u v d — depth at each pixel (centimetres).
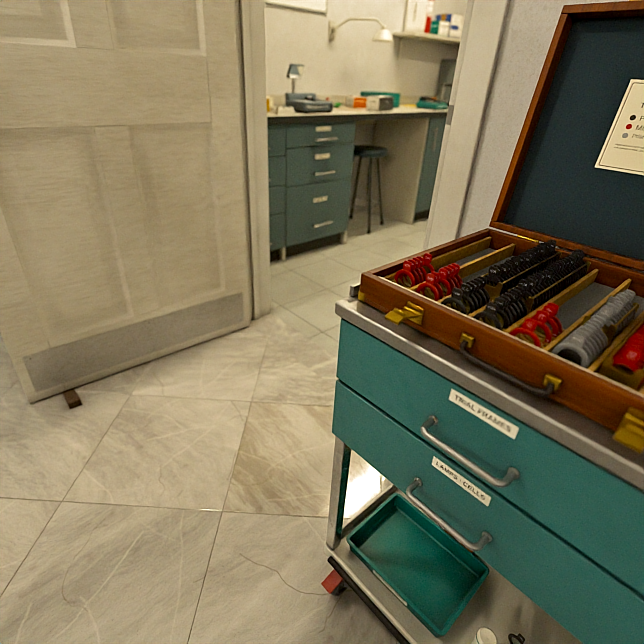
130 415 147.3
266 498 121.2
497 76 85.7
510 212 80.8
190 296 174.0
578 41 68.7
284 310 216.6
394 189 353.7
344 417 70.3
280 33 264.3
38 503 116.6
